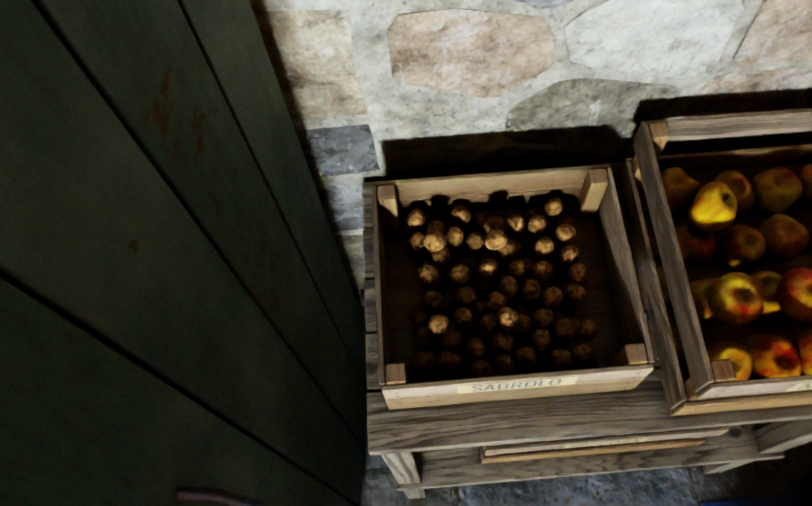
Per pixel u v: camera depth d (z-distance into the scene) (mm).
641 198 974
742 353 804
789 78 875
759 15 763
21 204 311
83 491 368
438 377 833
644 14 744
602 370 763
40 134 324
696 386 746
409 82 822
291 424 839
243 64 628
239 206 624
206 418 549
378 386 869
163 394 467
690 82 868
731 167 977
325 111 859
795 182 913
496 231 859
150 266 444
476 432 842
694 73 845
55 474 341
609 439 1104
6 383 303
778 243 876
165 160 464
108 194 389
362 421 1498
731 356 809
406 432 843
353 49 764
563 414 850
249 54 646
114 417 400
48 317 333
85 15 362
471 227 958
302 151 874
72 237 353
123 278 408
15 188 307
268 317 732
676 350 874
